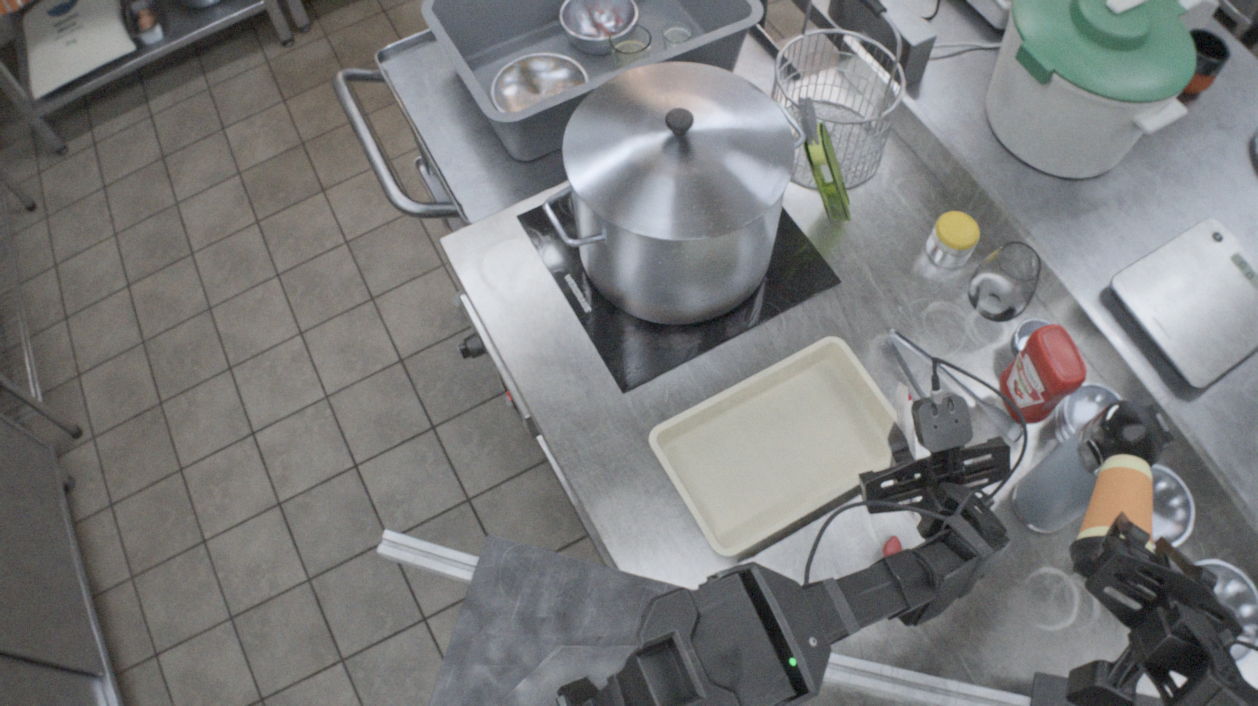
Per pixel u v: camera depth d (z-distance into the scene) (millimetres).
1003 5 1341
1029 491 993
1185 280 1151
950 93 1346
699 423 1100
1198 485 1023
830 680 957
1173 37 1113
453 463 1997
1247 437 1074
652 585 988
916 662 972
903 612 655
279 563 1901
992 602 999
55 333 2185
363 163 2391
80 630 1635
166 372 2122
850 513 1054
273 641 1823
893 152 1295
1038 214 1240
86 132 2505
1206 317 1124
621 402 1128
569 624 971
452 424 2039
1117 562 638
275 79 2555
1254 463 1058
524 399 1136
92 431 2055
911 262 1208
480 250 1237
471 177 1357
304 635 1829
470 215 1325
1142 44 1096
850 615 617
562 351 1163
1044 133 1203
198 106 2523
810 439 1095
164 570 1896
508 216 1261
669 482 1079
